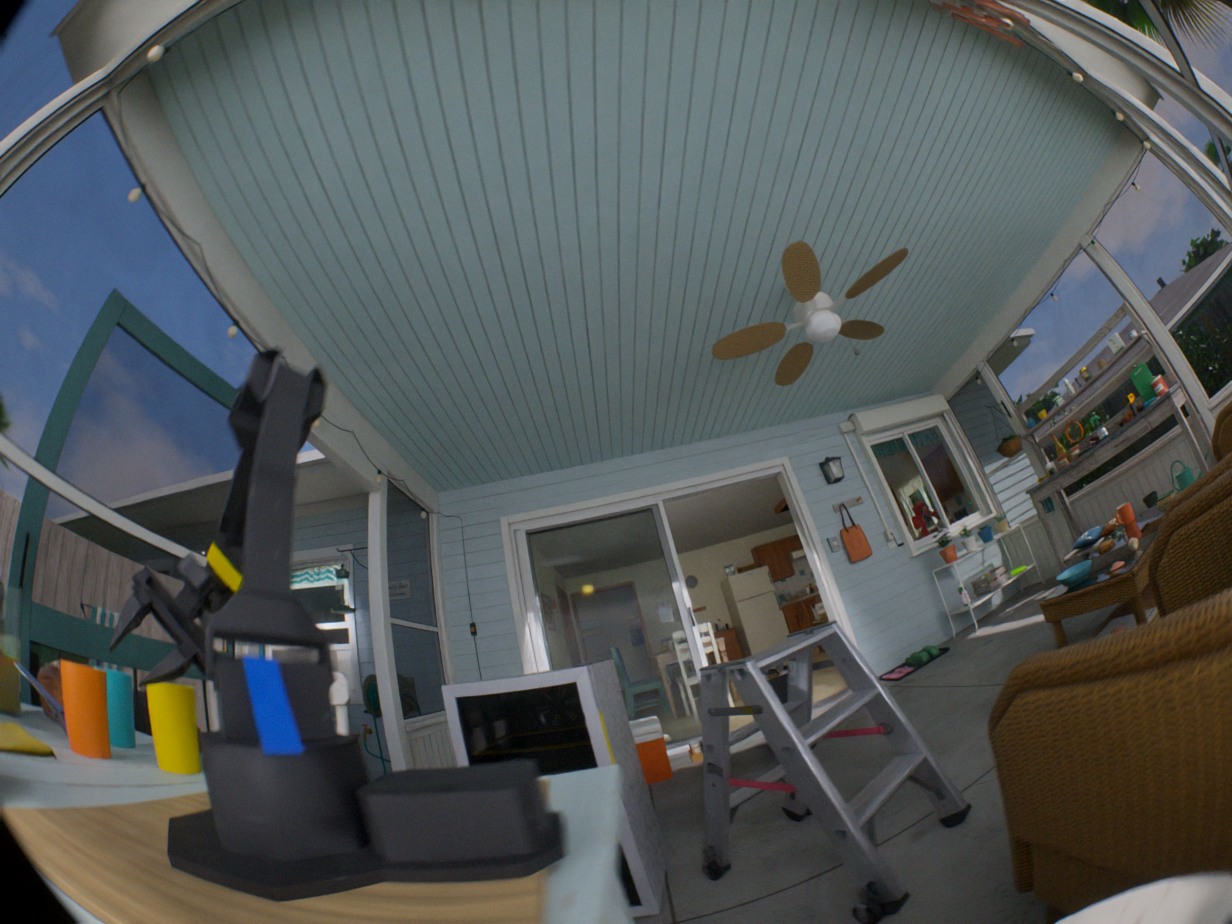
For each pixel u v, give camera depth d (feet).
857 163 5.229
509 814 0.538
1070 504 8.311
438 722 6.861
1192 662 0.426
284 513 0.862
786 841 3.145
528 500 11.059
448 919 0.285
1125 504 3.950
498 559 10.186
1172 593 1.356
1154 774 0.394
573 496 11.211
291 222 3.710
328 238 4.152
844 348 9.807
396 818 0.470
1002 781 1.249
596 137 4.288
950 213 6.357
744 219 5.893
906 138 4.853
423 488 9.949
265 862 0.256
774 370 9.911
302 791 0.420
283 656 7.255
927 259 7.459
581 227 5.390
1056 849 0.683
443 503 10.810
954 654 7.738
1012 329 9.748
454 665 8.710
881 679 8.608
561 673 3.473
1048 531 7.911
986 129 4.641
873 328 7.458
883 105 4.341
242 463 1.111
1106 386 6.694
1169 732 0.410
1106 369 6.443
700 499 17.155
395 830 0.454
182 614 0.863
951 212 6.336
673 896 2.525
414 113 3.326
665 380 9.158
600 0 2.835
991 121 4.487
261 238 3.649
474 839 0.491
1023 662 1.317
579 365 7.983
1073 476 7.096
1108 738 0.672
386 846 0.427
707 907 2.232
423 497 9.820
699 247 6.208
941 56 3.560
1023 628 6.556
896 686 7.609
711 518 20.304
